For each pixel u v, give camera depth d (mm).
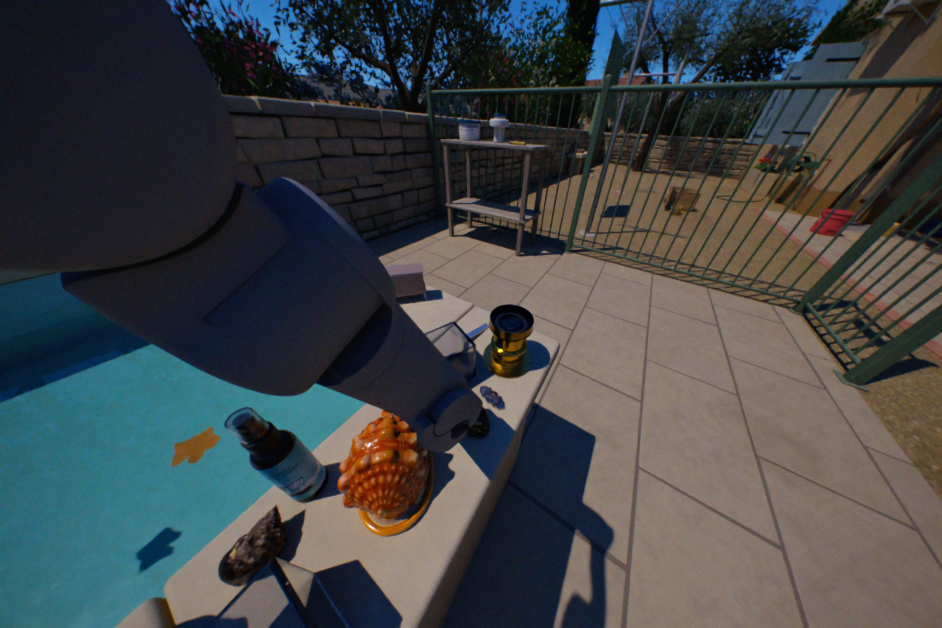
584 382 1119
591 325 1456
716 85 1389
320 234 90
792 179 4662
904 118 3177
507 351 431
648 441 915
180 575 238
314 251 89
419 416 197
